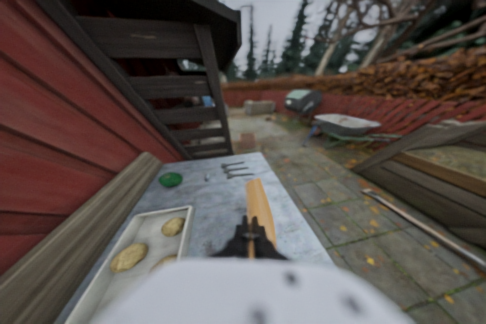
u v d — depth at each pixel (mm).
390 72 1775
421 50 1921
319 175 1382
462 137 1009
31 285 162
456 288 602
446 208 829
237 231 94
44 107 225
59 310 179
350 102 1918
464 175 737
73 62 301
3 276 151
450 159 842
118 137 377
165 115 518
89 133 289
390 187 1111
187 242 249
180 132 614
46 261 177
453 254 721
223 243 255
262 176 441
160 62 785
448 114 1107
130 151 394
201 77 418
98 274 192
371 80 2114
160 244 254
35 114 212
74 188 240
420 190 930
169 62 949
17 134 196
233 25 309
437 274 648
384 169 1126
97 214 251
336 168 1487
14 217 179
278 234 267
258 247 74
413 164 937
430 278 636
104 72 351
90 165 288
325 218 937
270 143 2193
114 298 190
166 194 379
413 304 564
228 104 6438
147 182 409
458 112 1058
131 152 397
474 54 1157
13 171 179
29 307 157
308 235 264
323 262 223
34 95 216
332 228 870
